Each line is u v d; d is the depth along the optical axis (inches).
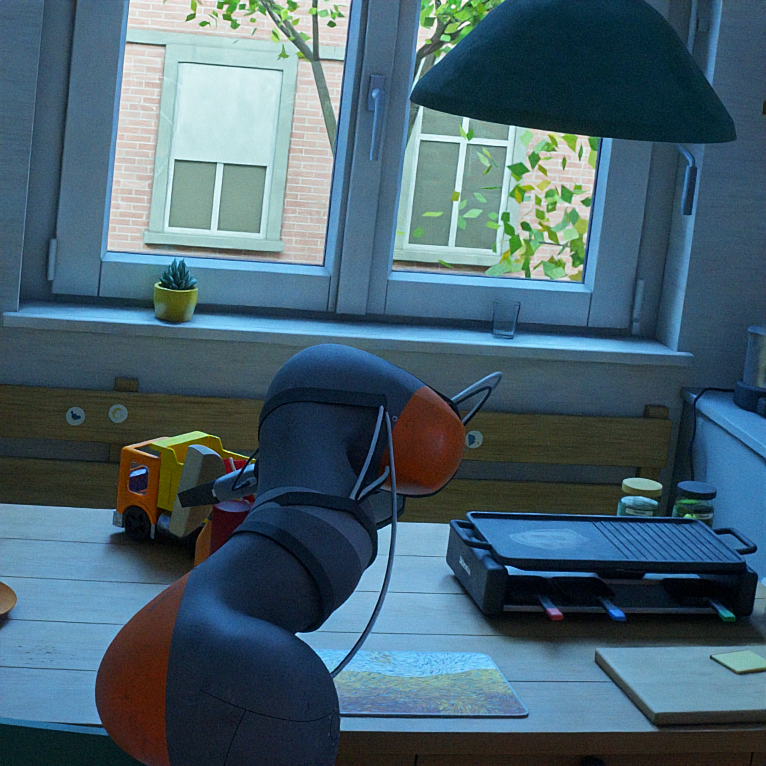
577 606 118.55
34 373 149.20
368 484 87.19
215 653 73.52
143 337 150.06
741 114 154.68
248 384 151.94
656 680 108.04
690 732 103.14
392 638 113.50
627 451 155.62
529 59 89.38
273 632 74.94
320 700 73.63
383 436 85.17
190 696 72.87
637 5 91.61
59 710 98.87
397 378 86.44
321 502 80.41
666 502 159.16
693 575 126.05
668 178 159.59
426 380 154.14
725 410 150.77
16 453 150.00
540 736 101.71
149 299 153.80
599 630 117.58
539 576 121.80
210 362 151.19
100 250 152.56
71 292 152.74
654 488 134.04
